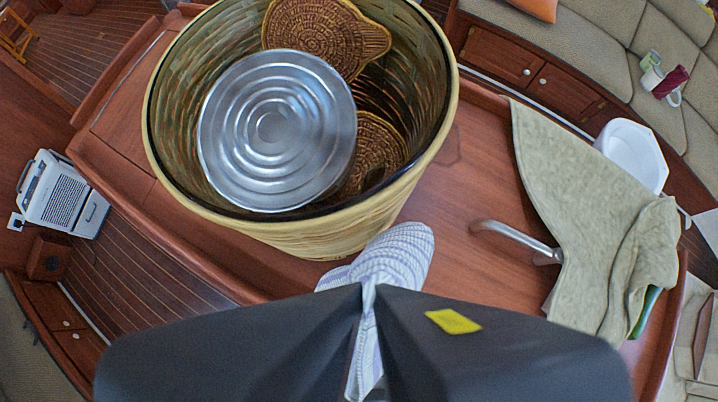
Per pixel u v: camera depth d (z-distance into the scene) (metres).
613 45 0.855
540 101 1.209
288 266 0.324
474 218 0.334
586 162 0.324
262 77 0.130
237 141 0.133
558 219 0.317
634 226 0.291
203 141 0.132
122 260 1.056
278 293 0.315
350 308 0.070
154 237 0.354
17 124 0.643
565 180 0.335
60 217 0.837
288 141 0.133
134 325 0.973
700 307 0.740
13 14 1.295
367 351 0.108
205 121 0.131
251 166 0.132
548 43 0.877
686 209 1.011
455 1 0.973
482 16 0.938
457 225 0.332
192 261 0.298
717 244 0.934
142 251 1.068
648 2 0.691
